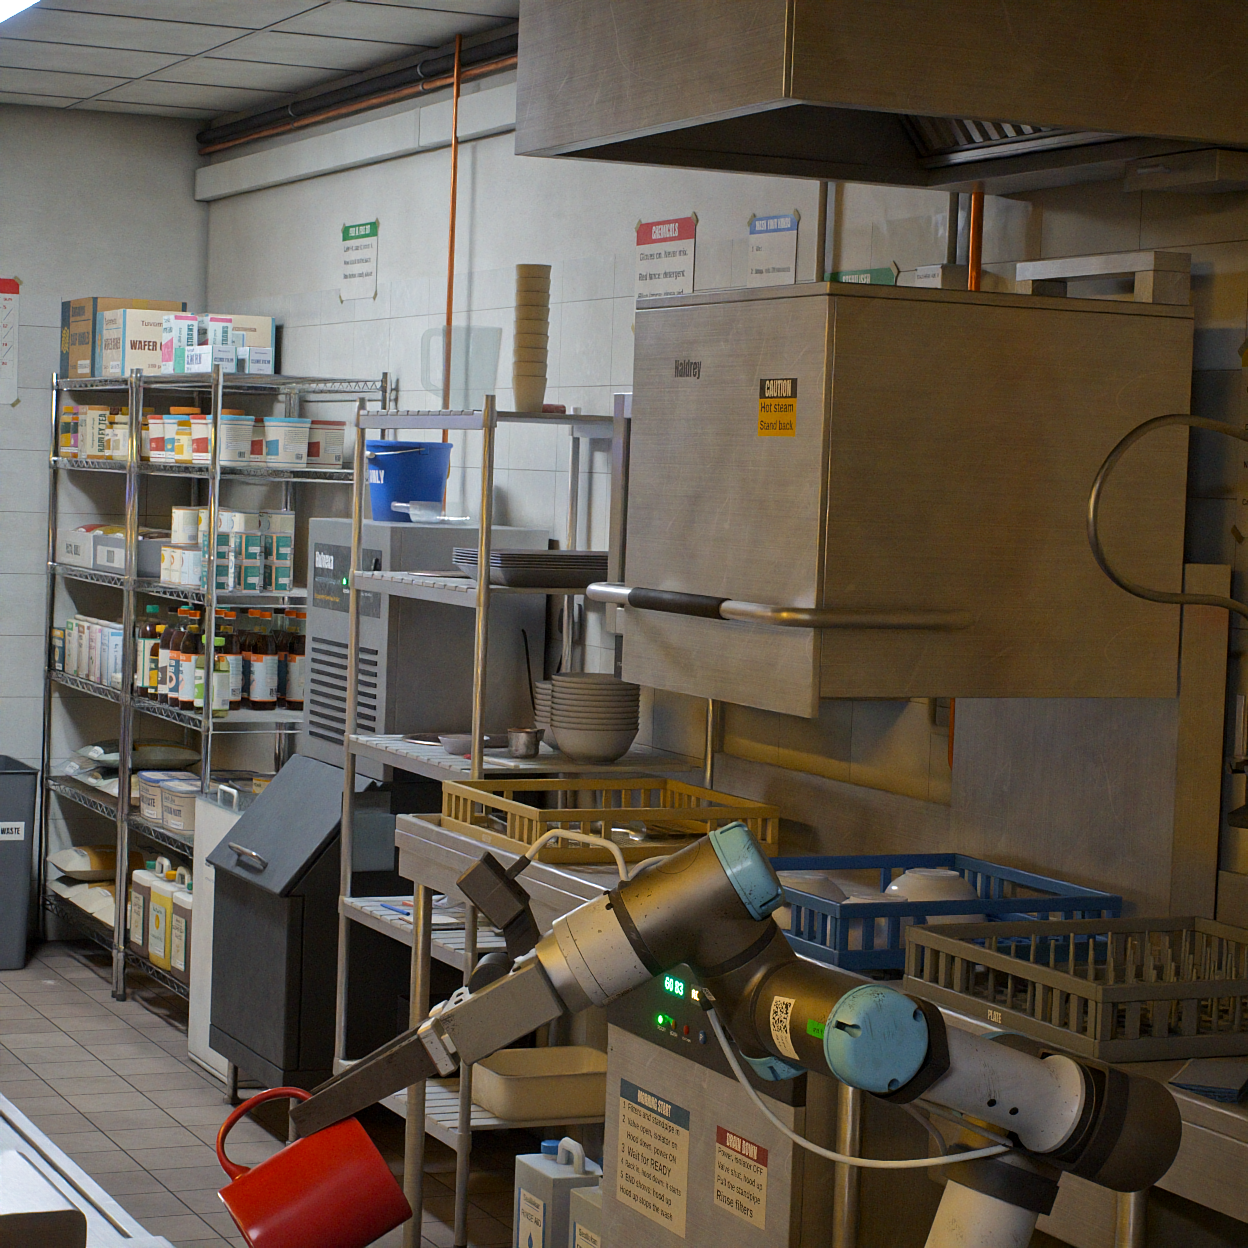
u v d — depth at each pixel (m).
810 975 1.826
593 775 6.804
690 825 5.947
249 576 7.939
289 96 8.938
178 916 8.130
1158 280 4.582
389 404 8.022
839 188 5.757
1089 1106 1.855
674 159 4.927
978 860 4.938
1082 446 4.391
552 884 5.133
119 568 8.772
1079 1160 1.854
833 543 4.229
